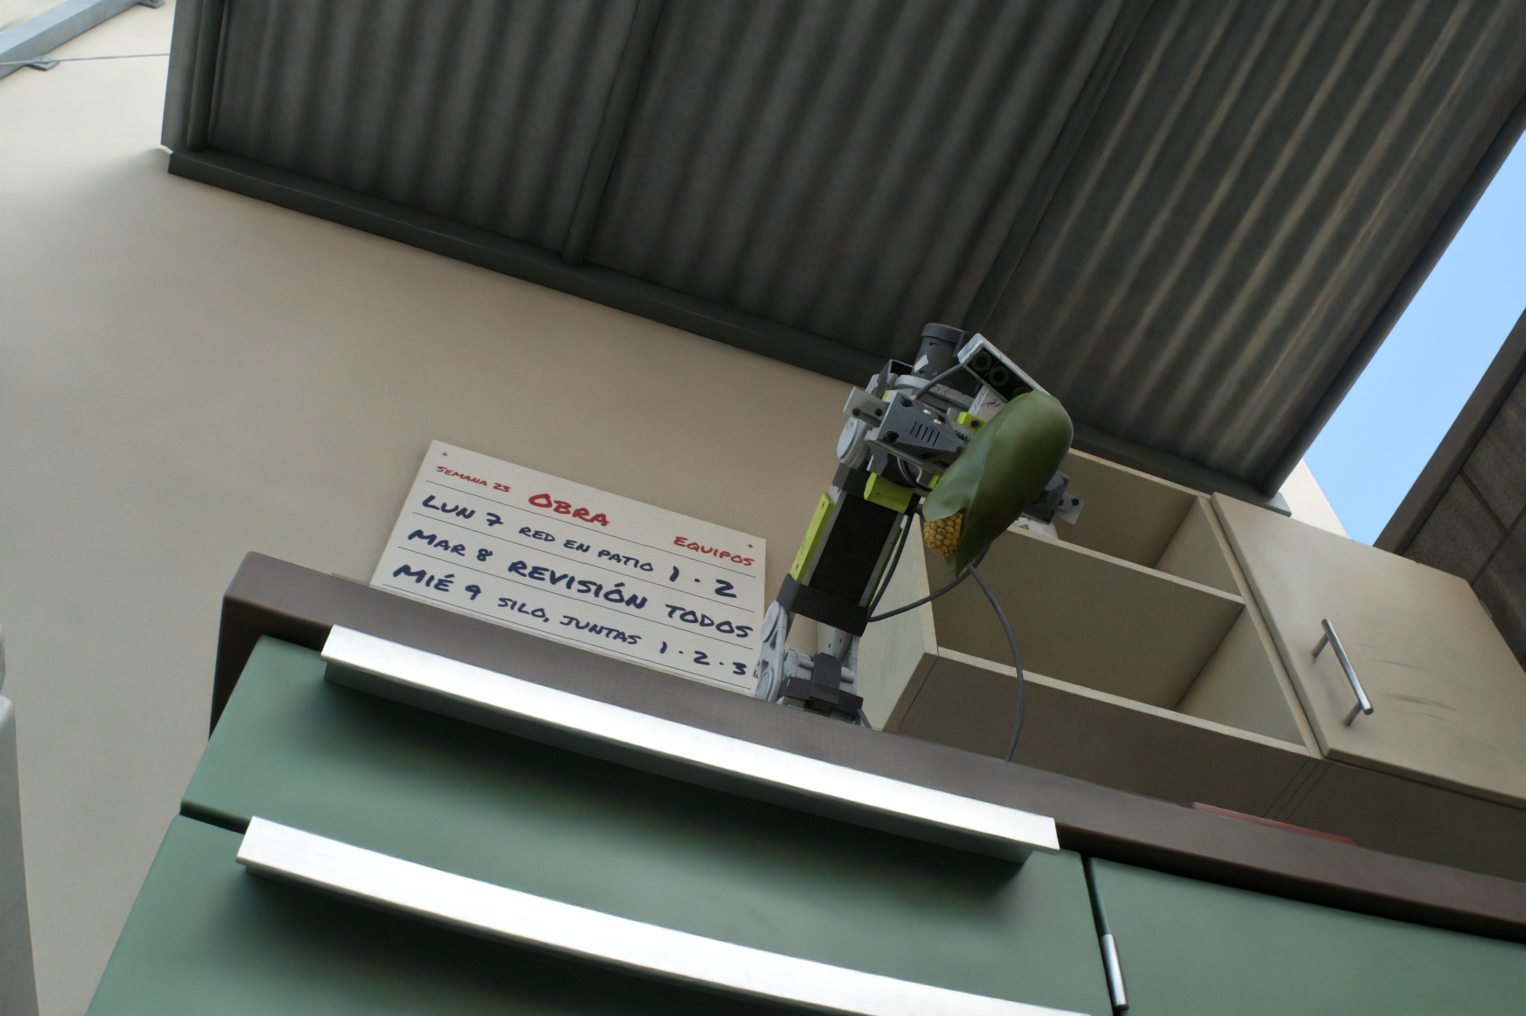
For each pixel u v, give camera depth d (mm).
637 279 2431
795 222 2361
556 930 491
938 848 650
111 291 1878
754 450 2153
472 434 1911
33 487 1483
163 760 1247
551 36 2169
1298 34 2076
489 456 1882
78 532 1454
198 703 1324
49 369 1675
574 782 604
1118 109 2187
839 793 609
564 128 2271
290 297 2043
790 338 2448
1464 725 1567
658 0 2066
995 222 2354
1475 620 1842
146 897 469
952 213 2348
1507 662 1765
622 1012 509
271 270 2090
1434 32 2050
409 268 2254
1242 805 1460
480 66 2192
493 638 646
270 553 1553
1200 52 2111
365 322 2060
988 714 1381
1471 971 703
